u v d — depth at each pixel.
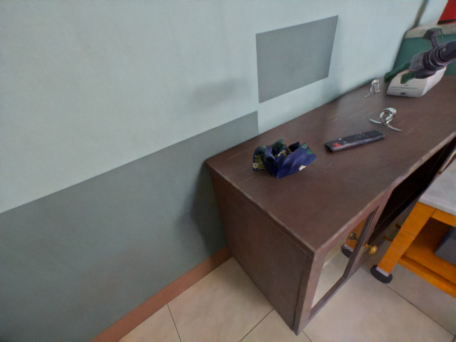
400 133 0.625
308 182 0.505
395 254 0.732
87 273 0.604
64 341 0.669
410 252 0.726
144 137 0.523
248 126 0.710
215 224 0.846
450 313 0.762
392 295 0.817
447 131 0.599
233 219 0.703
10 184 0.416
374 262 0.923
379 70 1.056
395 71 0.734
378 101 0.840
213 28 0.501
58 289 0.575
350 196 0.450
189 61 0.503
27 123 0.389
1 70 0.347
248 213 0.566
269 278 0.661
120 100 0.456
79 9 0.364
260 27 0.571
